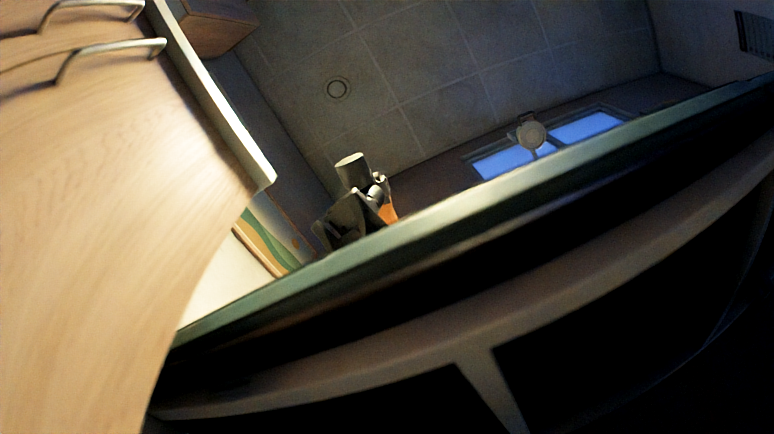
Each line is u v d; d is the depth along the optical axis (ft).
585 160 0.656
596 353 1.088
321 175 6.800
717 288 1.051
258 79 5.212
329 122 6.065
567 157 0.699
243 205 1.155
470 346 0.668
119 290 0.485
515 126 6.211
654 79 5.204
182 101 0.911
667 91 4.531
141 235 0.606
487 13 4.810
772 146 0.400
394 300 0.713
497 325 0.631
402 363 0.680
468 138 6.605
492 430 1.518
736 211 0.693
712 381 1.306
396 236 0.783
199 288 2.426
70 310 0.328
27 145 0.233
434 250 0.715
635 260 0.570
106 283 0.451
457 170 5.792
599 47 5.166
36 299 0.242
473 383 0.810
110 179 0.526
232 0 2.903
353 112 5.998
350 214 1.578
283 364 0.825
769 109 0.390
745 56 2.057
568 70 5.610
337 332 0.768
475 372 0.767
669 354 1.462
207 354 0.818
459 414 1.243
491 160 5.896
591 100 5.678
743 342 1.263
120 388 0.381
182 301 0.681
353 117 6.066
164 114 0.794
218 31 2.887
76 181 0.405
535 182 0.686
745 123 0.450
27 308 0.212
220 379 0.905
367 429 1.258
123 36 0.556
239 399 0.784
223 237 0.964
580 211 0.612
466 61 5.498
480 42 5.234
